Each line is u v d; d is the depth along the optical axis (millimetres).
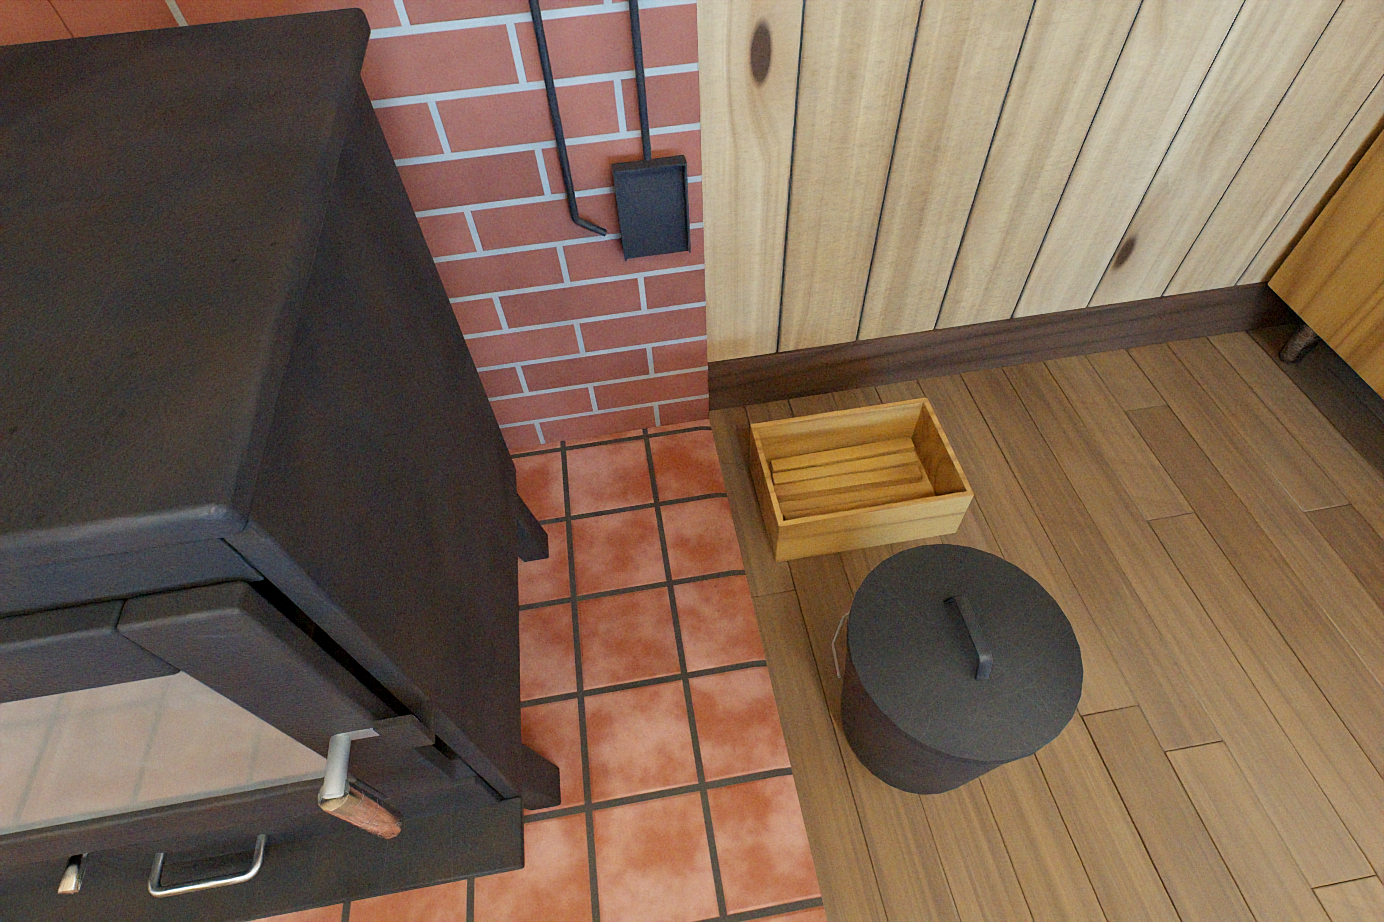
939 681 746
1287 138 1075
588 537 1177
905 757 799
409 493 574
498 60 784
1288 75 992
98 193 429
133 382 331
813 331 1231
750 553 1154
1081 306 1291
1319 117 1055
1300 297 1240
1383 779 920
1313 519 1153
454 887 882
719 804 927
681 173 897
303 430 409
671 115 863
